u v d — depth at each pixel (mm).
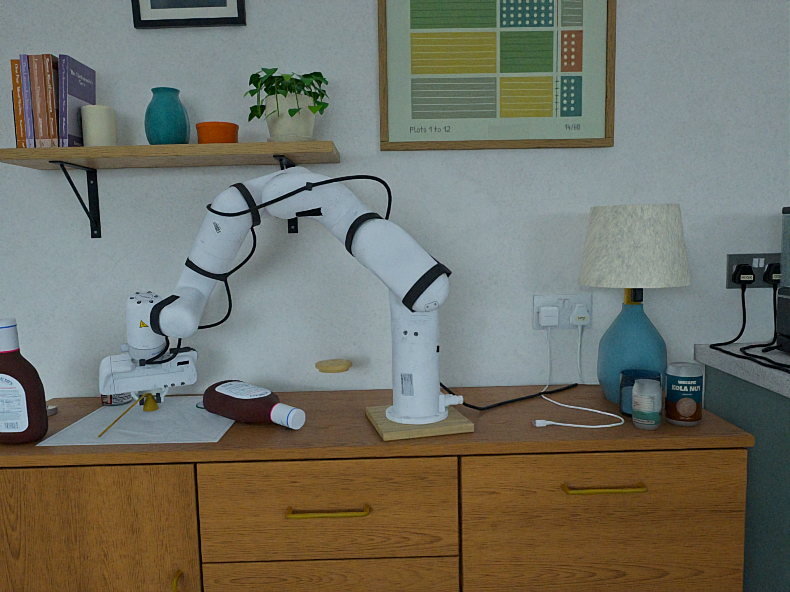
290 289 1524
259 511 1129
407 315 1199
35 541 1131
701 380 1178
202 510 1128
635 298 1336
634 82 1480
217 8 1443
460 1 1448
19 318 1525
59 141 1334
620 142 1494
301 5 1456
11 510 1125
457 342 1541
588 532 1139
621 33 1469
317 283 1523
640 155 1498
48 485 1121
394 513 1132
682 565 1147
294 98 1326
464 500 1130
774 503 1282
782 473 1253
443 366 1546
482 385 1552
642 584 1150
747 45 1474
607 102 1466
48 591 1141
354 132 1486
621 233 1272
